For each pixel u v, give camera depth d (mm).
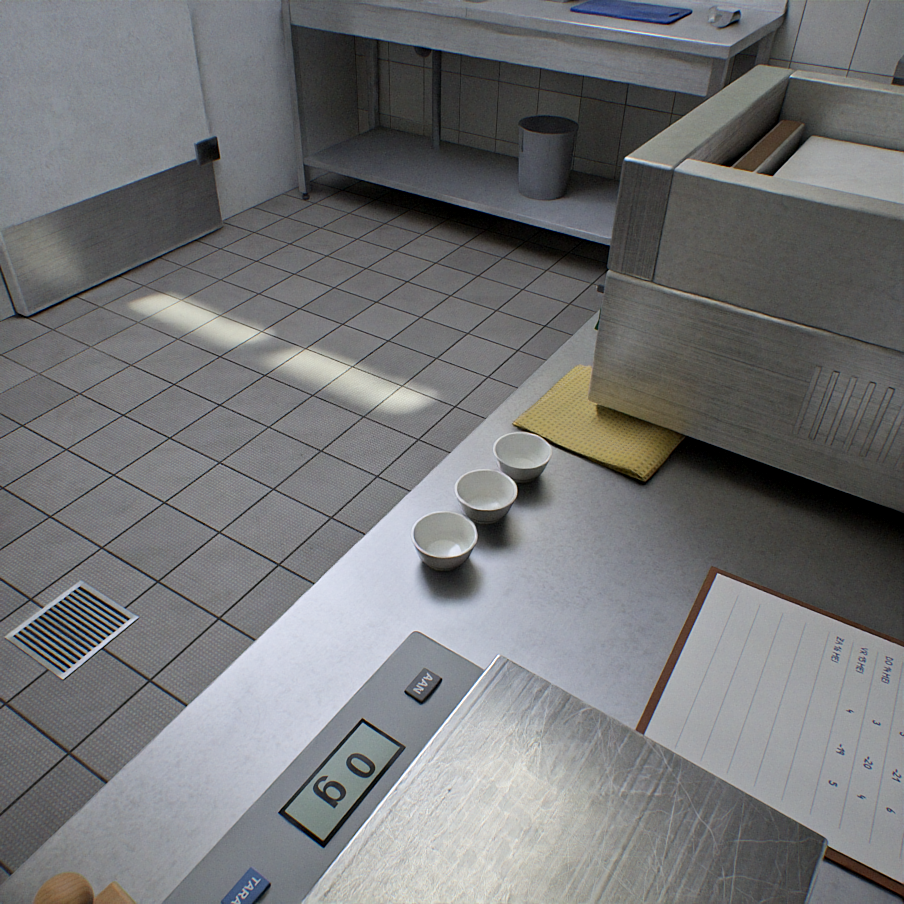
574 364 1035
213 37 3197
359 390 2566
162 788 582
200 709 633
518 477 837
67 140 2754
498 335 2848
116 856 544
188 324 2867
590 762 495
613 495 839
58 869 537
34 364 2648
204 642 1789
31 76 2577
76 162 2810
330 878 439
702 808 474
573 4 2919
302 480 2221
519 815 468
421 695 562
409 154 3707
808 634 697
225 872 470
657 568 759
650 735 618
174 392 2538
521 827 463
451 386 2593
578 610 718
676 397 865
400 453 2321
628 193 776
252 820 494
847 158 956
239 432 2384
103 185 2931
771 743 615
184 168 3207
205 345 2759
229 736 615
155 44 2908
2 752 1575
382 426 2420
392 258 3313
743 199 721
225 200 3549
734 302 775
